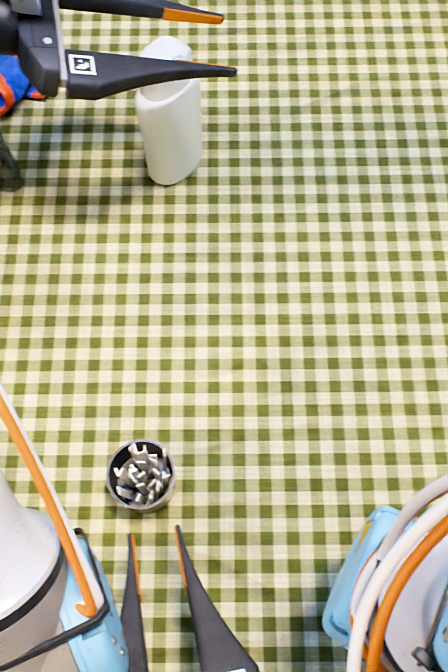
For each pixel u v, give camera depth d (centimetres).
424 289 71.4
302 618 59.9
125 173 76.7
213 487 64.0
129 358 68.7
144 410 66.8
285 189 75.8
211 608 49.6
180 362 68.5
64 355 68.8
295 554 61.8
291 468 64.7
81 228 74.1
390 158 77.3
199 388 67.5
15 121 79.3
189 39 83.7
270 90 80.8
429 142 78.0
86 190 75.9
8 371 68.3
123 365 68.4
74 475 64.5
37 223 74.4
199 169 76.8
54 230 74.1
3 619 37.5
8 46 54.4
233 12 85.2
